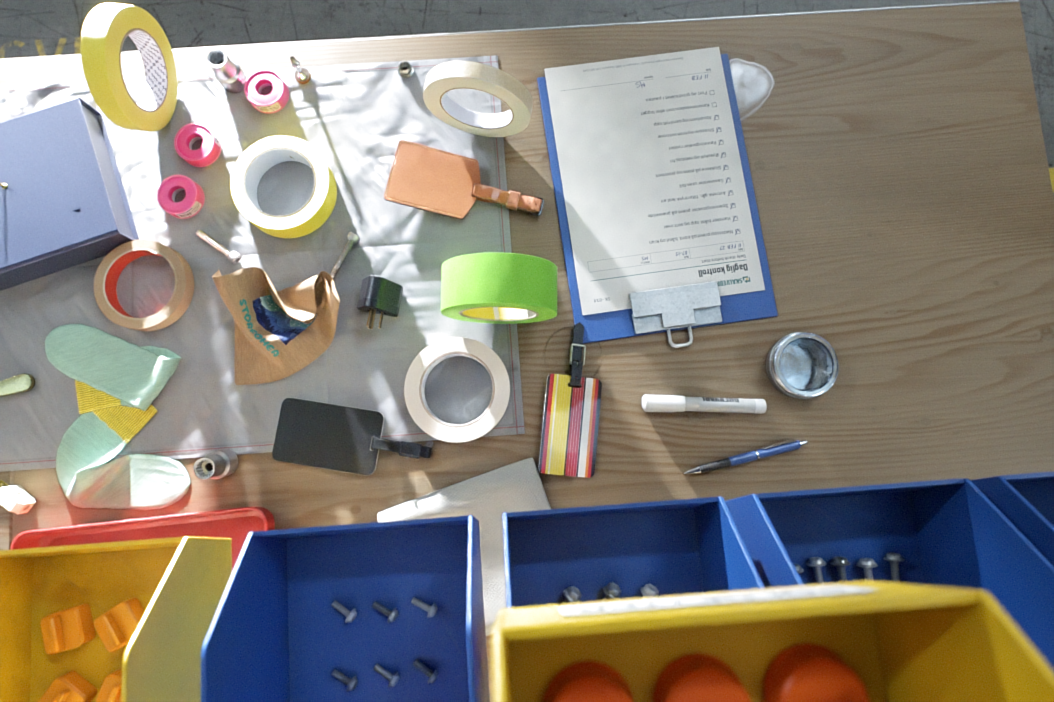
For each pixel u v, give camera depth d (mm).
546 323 671
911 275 682
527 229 682
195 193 663
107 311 646
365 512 645
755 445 658
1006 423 665
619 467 654
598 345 669
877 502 461
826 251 684
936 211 691
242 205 648
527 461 647
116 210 655
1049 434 664
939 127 702
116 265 657
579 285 672
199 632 401
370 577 449
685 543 455
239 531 637
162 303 666
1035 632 358
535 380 663
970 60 712
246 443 650
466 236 679
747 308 672
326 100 695
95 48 571
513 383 661
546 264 577
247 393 656
